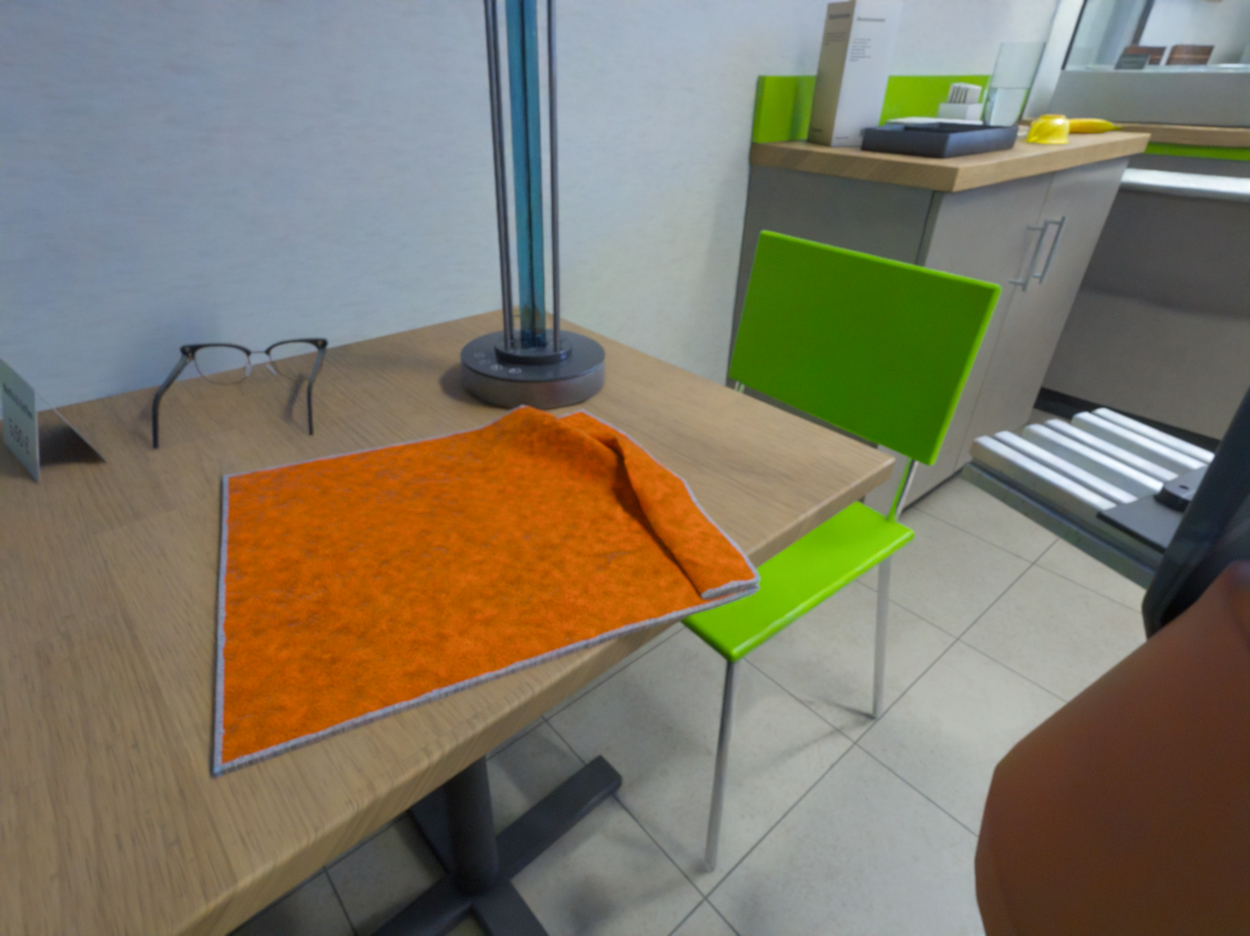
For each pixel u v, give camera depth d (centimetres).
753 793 113.9
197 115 79.9
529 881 101.0
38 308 77.6
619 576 47.2
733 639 81.8
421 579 46.4
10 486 55.7
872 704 126.3
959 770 119.0
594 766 113.5
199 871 30.3
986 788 116.2
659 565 48.4
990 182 123.7
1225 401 203.1
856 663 139.1
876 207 127.6
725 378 170.6
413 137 96.7
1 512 52.6
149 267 82.6
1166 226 200.1
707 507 55.6
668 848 105.7
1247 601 8.3
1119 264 211.0
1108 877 8.2
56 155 73.6
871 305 99.6
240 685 38.5
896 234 126.4
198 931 29.2
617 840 106.5
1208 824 7.3
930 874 103.8
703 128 132.2
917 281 94.0
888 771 118.3
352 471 58.1
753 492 57.7
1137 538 46.3
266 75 82.7
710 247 147.3
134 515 52.7
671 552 49.7
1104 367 222.6
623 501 55.1
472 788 84.6
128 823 32.1
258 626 42.4
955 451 179.4
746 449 64.2
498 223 65.2
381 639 41.6
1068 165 144.8
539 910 97.7
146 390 71.5
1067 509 52.0
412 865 102.7
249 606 43.8
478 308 114.7
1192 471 51.5
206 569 47.5
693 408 71.5
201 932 29.3
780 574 92.4
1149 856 7.8
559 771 116.3
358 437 64.1
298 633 41.9
